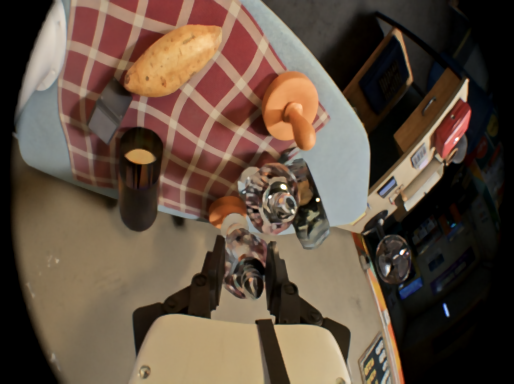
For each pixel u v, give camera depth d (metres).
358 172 0.436
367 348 0.654
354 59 1.095
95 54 0.134
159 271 0.343
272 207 0.145
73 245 0.228
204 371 0.052
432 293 3.607
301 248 0.715
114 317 0.234
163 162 0.277
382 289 3.459
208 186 0.344
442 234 3.730
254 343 0.067
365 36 0.972
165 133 0.243
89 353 0.164
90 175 0.241
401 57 0.810
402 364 2.453
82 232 0.253
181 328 0.067
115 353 0.202
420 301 3.903
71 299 0.183
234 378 0.052
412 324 3.604
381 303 0.997
